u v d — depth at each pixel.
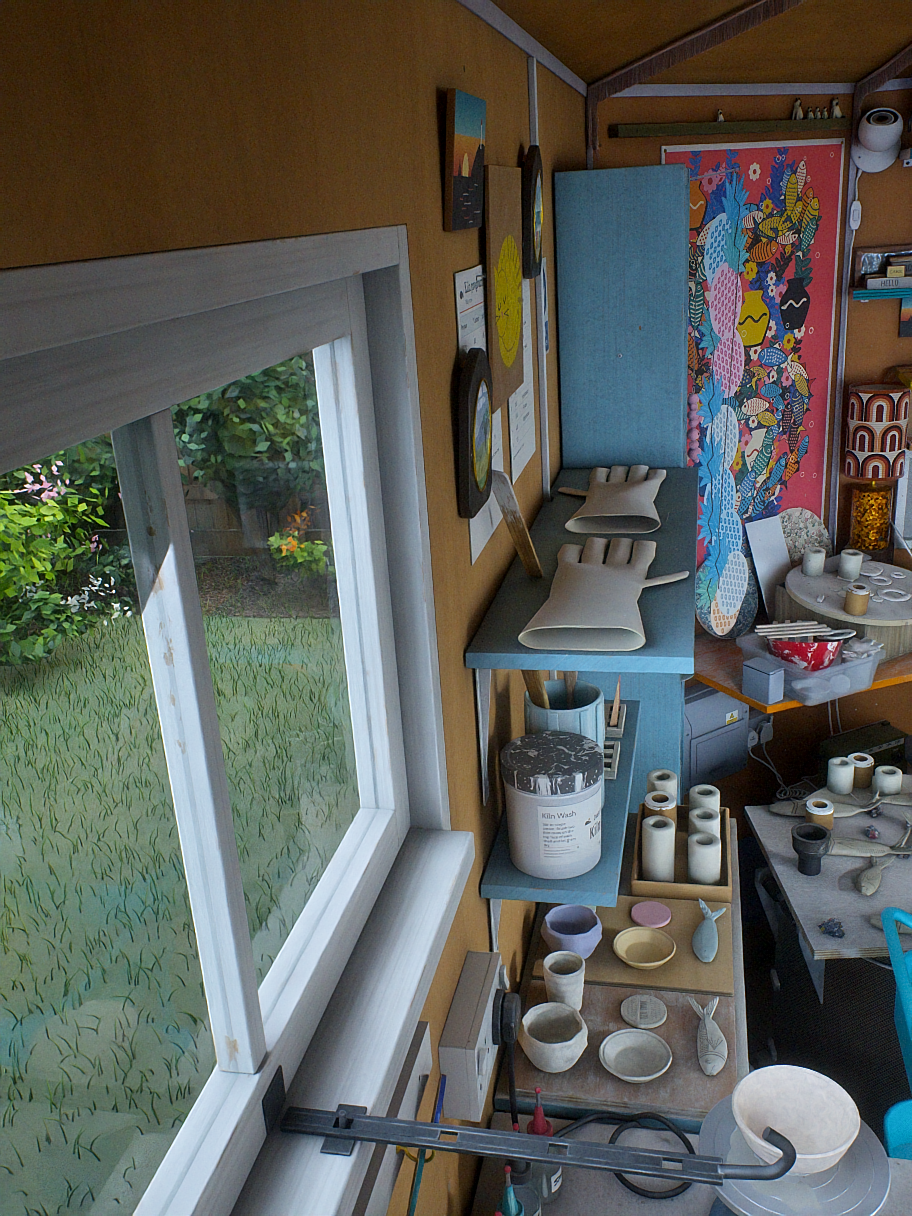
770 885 2.026
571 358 1.833
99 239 0.448
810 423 2.798
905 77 2.553
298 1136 0.724
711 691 2.780
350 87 0.760
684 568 1.352
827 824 2.049
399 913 0.944
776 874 1.943
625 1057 1.365
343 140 0.746
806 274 2.653
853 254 2.707
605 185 1.730
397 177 0.877
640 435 1.854
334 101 0.727
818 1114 1.112
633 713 1.622
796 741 3.116
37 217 0.407
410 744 1.042
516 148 1.421
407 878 0.993
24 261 0.399
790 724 3.081
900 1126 1.725
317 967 0.811
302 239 0.673
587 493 1.683
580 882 1.230
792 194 2.561
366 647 0.962
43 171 0.410
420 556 0.974
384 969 0.876
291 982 0.794
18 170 0.396
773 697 2.376
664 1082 1.331
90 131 0.441
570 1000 1.434
